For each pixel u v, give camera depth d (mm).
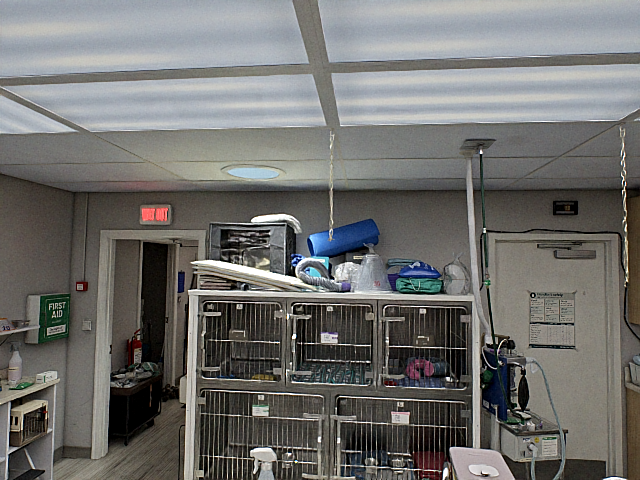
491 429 2737
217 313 2872
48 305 3450
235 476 3015
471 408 2683
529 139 2160
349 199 3659
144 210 3807
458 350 3056
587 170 2812
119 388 3991
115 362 4618
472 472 1346
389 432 3408
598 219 3429
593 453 3400
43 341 3398
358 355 3470
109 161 2755
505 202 3516
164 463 3698
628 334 3354
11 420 3133
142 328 7023
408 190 3609
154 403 4450
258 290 2987
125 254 4798
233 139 2232
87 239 3900
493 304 3468
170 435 4307
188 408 2869
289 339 2834
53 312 3507
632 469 3229
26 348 3391
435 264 3549
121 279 4723
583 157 2466
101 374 3801
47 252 3612
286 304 2849
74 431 3806
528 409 2965
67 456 3784
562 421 3440
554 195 3477
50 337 3474
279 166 2833
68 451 3796
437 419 3374
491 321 2222
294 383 2813
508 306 3538
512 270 3551
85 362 3833
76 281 3888
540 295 3515
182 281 6274
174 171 3029
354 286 2898
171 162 2737
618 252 3398
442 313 3417
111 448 3977
